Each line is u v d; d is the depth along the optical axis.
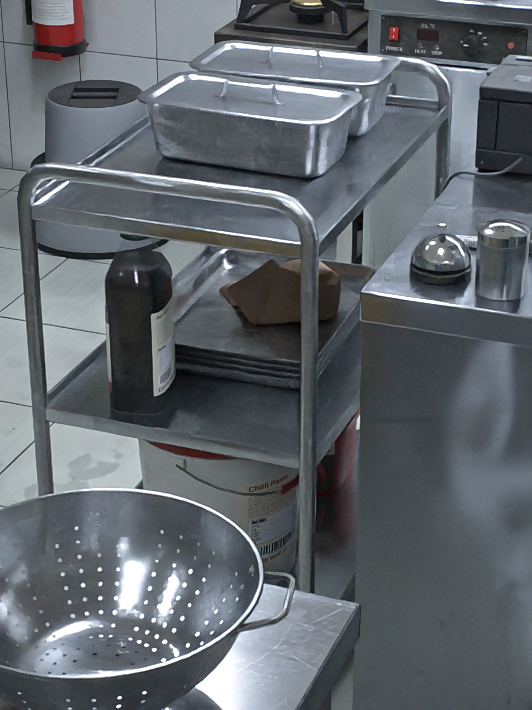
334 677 1.544
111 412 2.572
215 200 2.295
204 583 1.507
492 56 3.667
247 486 2.602
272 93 2.557
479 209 2.511
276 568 2.722
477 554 2.353
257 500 2.623
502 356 2.210
